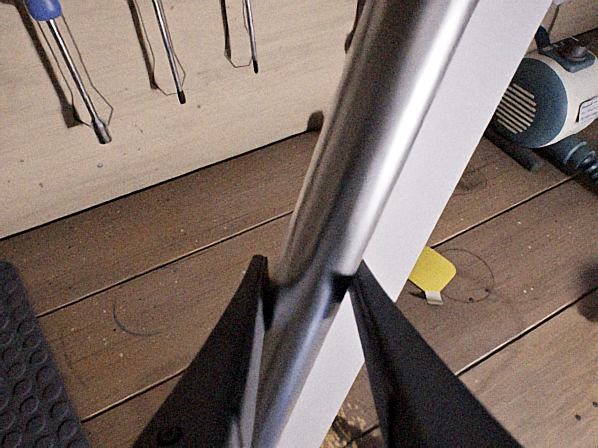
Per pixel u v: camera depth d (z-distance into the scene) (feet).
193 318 1.491
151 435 0.198
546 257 1.642
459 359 1.390
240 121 1.893
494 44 0.414
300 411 0.572
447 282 1.567
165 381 1.364
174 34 1.488
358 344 0.638
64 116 1.500
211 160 1.968
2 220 1.662
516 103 1.831
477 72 0.418
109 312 1.508
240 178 1.930
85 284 1.582
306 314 0.339
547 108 1.718
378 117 0.269
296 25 1.697
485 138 2.093
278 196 1.857
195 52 1.571
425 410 0.200
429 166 0.454
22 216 1.692
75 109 1.501
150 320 1.487
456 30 0.253
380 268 0.513
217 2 1.484
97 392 1.332
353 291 0.353
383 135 0.274
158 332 1.458
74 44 1.356
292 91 1.919
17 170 1.552
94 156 1.664
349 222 0.302
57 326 1.476
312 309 0.337
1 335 1.438
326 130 0.295
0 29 1.236
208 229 1.743
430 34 0.247
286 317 0.344
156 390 1.335
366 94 0.267
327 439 1.238
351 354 0.636
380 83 0.261
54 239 1.717
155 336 1.449
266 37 1.669
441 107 0.390
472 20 0.342
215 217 1.784
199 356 0.259
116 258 1.655
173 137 1.780
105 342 1.437
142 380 1.355
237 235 1.731
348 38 1.866
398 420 0.211
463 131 0.486
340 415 1.284
